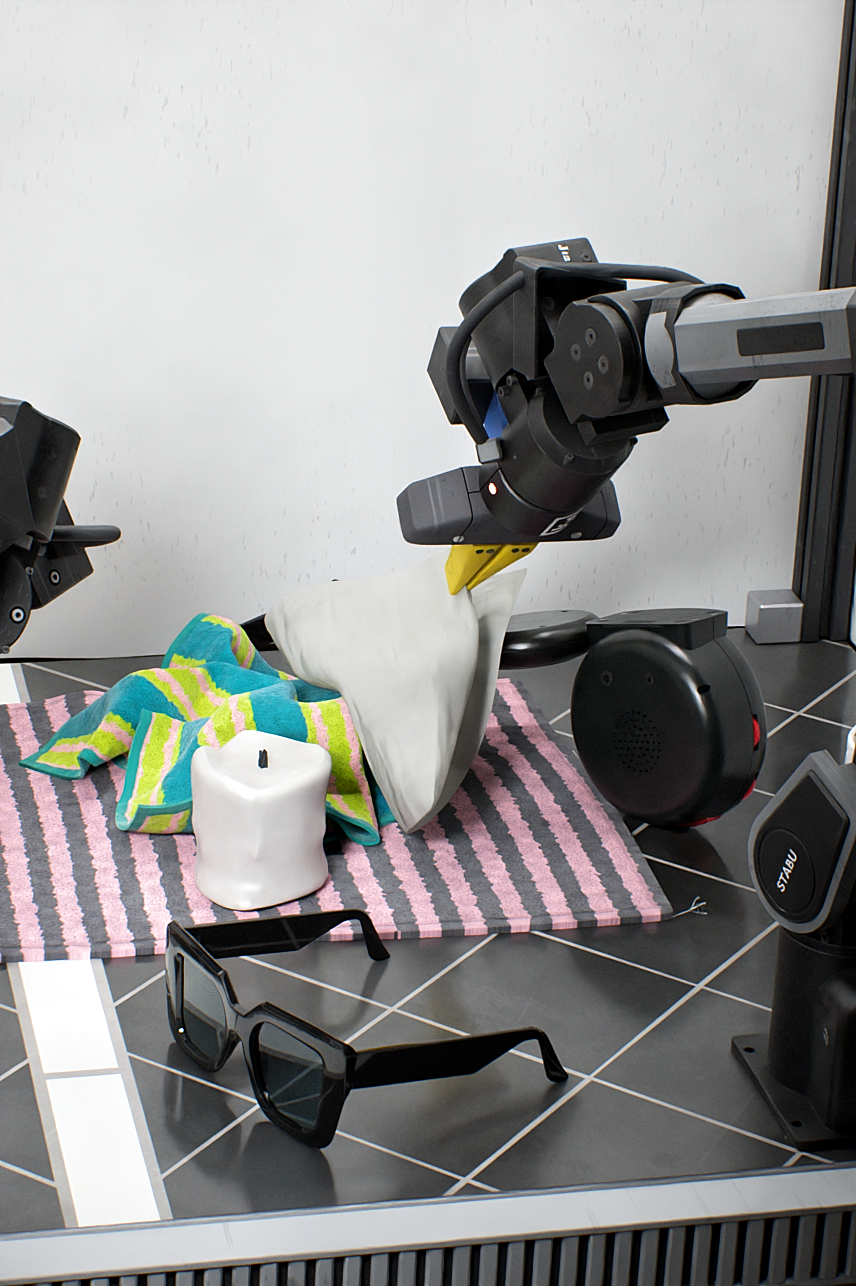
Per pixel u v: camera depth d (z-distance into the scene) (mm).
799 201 2033
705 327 1549
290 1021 1527
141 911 1735
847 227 2011
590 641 1857
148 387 1988
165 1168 1516
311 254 1985
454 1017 1655
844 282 2025
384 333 2009
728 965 1717
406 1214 1494
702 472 2096
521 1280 1495
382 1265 1475
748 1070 1614
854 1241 1528
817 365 1491
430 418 2040
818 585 2103
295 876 1743
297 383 2016
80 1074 1589
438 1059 1544
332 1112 1520
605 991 1686
